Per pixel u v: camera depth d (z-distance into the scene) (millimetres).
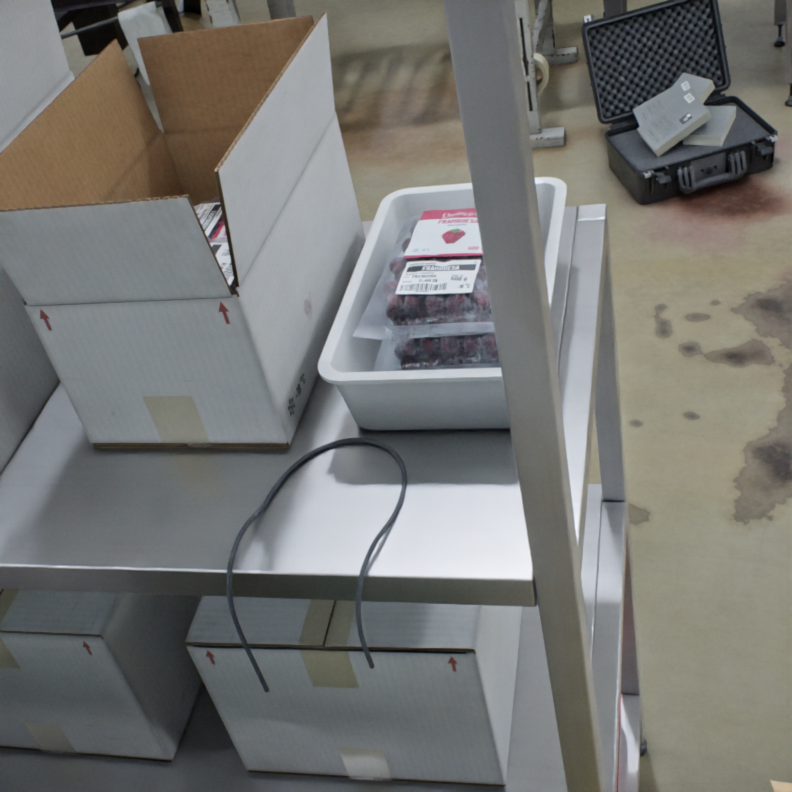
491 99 506
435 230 935
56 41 1038
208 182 1089
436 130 3534
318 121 952
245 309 802
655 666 1771
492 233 553
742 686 1709
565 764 861
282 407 870
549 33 3688
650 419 2238
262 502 840
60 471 925
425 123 3594
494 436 844
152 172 1044
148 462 909
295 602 995
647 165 2886
